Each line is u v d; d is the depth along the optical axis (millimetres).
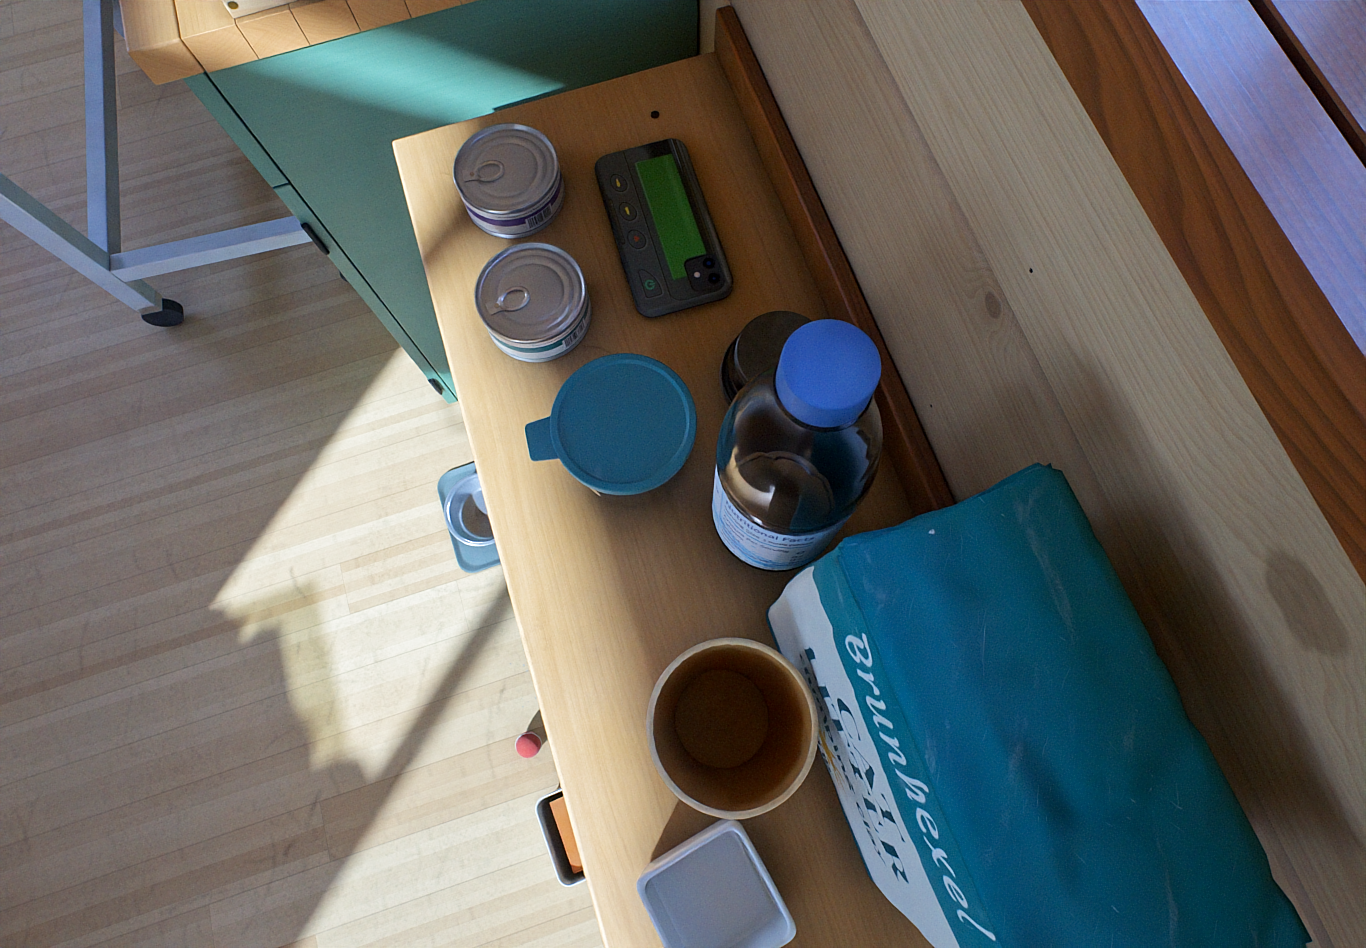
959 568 296
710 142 662
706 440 586
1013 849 267
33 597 1380
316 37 632
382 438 1455
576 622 549
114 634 1359
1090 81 234
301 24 617
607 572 559
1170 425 304
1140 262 292
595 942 1211
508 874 1240
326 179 791
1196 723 345
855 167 514
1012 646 286
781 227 637
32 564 1398
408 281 997
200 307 1541
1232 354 215
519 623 550
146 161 1643
